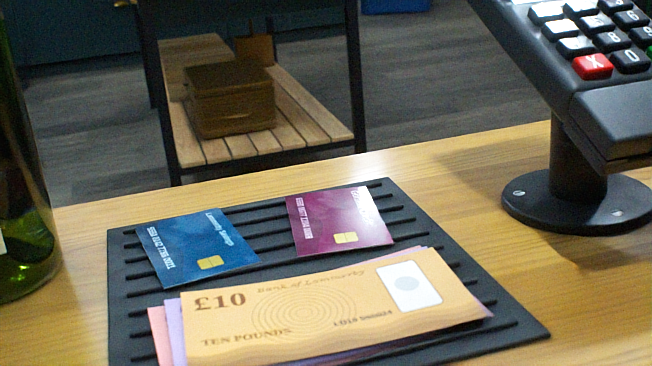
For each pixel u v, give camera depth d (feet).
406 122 11.696
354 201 1.518
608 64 1.211
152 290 1.260
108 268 1.359
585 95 1.180
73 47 16.896
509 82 13.341
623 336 1.052
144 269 1.326
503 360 1.024
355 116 9.175
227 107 9.410
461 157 1.758
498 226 1.406
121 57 17.399
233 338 1.069
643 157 1.158
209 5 8.252
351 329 1.075
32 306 1.272
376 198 1.544
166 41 12.888
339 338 1.057
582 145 1.188
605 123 1.132
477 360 1.029
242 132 9.596
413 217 1.433
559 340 1.056
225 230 1.441
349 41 8.819
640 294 1.149
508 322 1.077
